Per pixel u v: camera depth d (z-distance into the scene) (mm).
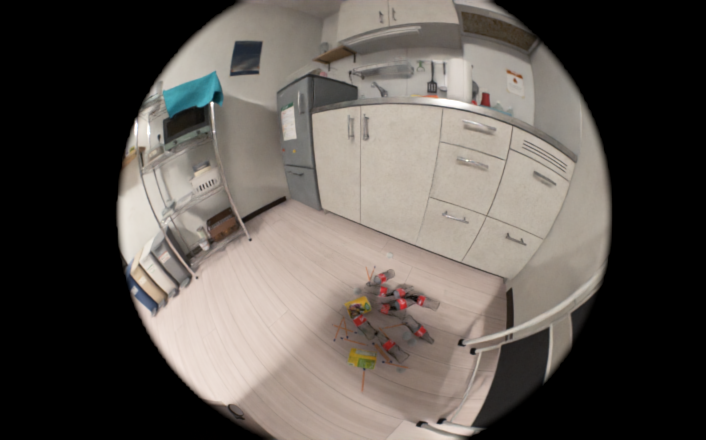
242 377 172
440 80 689
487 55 342
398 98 493
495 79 437
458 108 389
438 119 463
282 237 969
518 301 375
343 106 643
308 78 640
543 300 204
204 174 503
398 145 616
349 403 203
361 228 1086
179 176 445
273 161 1191
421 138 544
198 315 308
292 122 887
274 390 185
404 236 844
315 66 1030
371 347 422
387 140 632
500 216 474
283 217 1189
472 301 543
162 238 271
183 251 541
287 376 264
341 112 678
